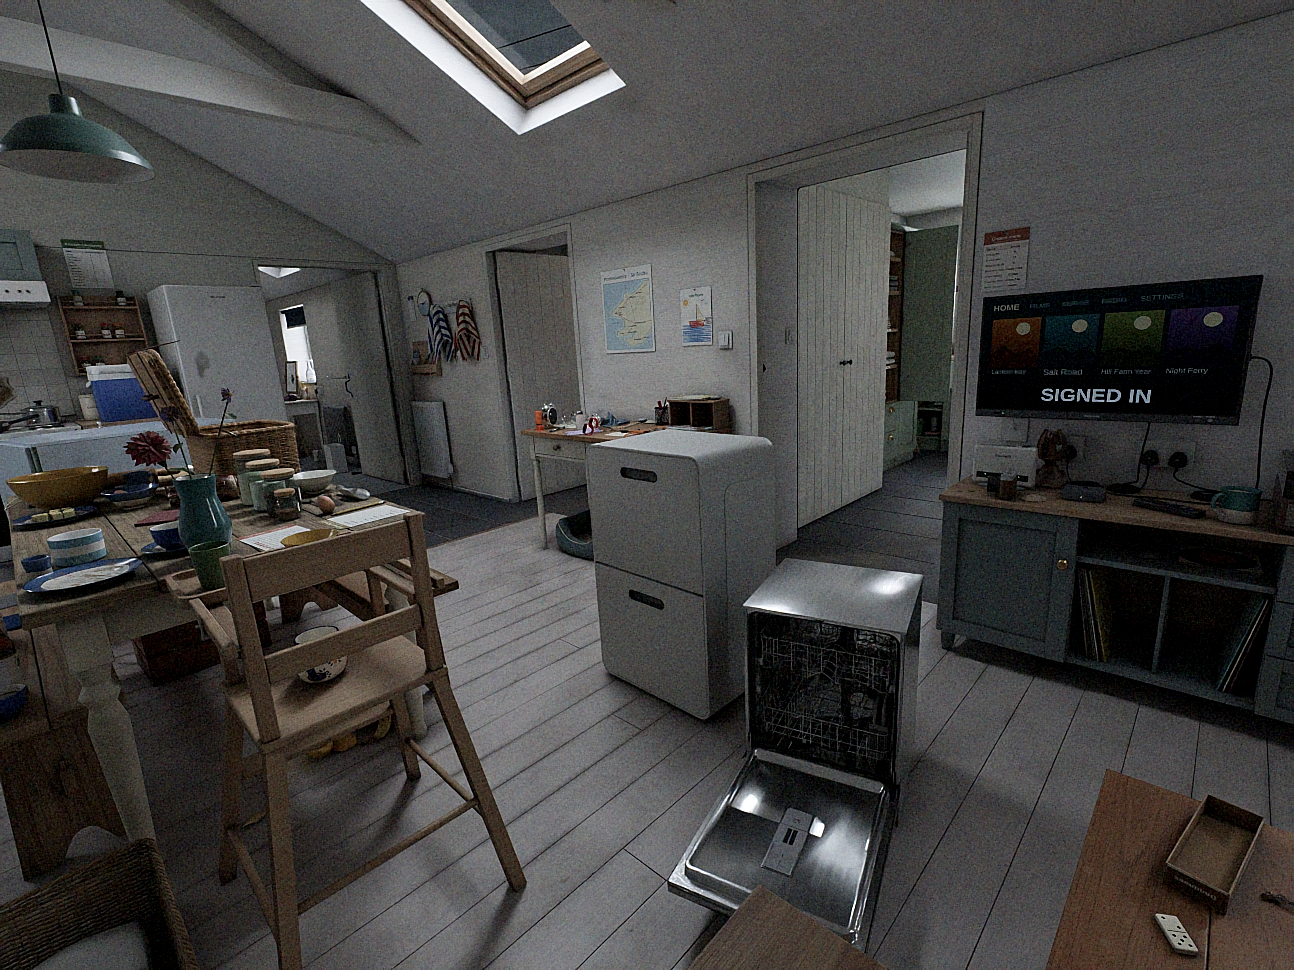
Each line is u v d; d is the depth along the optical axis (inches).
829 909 45.95
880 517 157.68
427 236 183.76
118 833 64.07
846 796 56.95
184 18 115.41
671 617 77.53
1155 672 75.10
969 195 90.38
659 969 47.48
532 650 98.72
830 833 52.88
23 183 147.50
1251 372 73.94
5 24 89.88
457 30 109.25
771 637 66.73
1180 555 74.54
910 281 198.03
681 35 90.05
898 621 55.39
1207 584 79.98
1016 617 82.90
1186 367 74.47
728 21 85.73
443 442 210.35
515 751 74.19
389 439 230.53
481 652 99.02
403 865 58.54
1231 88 70.32
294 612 115.10
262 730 41.80
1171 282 73.89
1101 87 77.95
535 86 118.03
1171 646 81.13
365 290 218.63
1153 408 77.40
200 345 155.68
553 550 146.62
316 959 49.84
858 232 155.39
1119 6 70.51
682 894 48.85
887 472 206.31
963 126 89.11
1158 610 84.12
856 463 170.67
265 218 184.19
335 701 46.75
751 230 116.12
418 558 48.21
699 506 70.28
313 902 43.99
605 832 61.10
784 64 90.30
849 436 165.50
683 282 129.63
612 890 54.57
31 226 149.31
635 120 110.43
